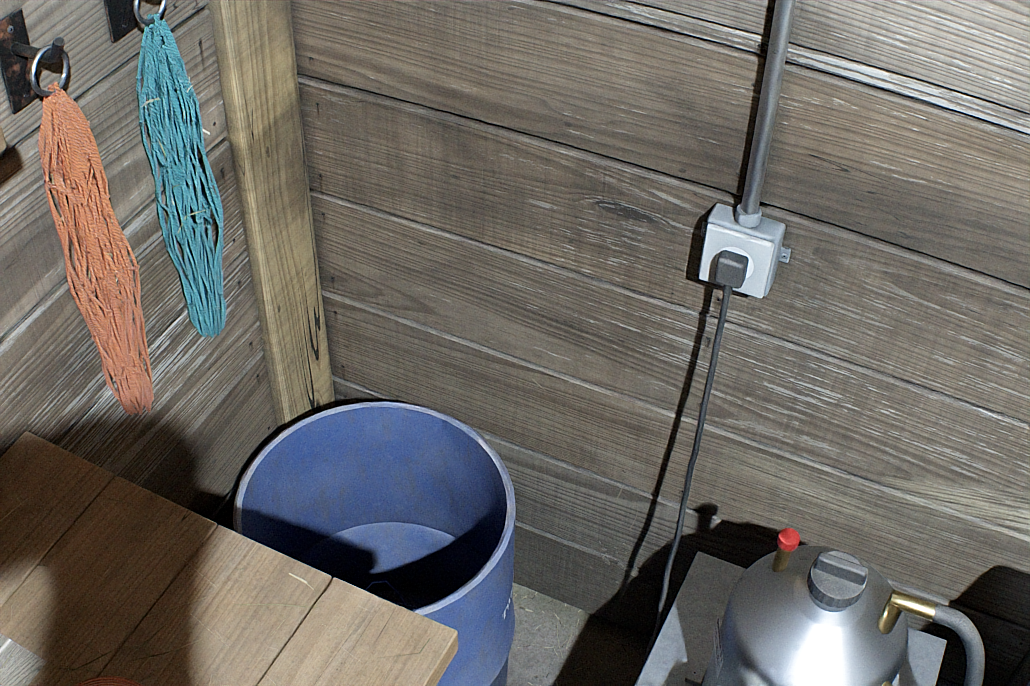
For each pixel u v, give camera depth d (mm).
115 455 1468
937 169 1216
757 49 1226
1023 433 1389
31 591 1111
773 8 1184
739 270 1342
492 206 1555
